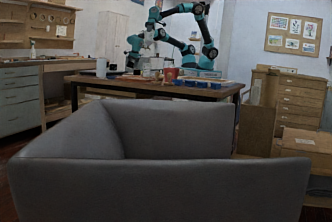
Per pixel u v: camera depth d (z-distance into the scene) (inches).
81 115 24.63
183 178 16.13
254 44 142.77
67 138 18.39
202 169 16.76
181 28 238.49
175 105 38.46
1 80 51.93
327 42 136.42
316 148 50.15
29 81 65.91
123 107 34.31
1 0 56.74
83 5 113.82
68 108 93.33
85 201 13.39
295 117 119.36
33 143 14.18
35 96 70.23
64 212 12.81
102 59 51.32
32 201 11.60
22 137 68.04
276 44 140.53
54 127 18.49
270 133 50.26
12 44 70.16
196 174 16.52
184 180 16.16
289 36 138.45
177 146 36.19
